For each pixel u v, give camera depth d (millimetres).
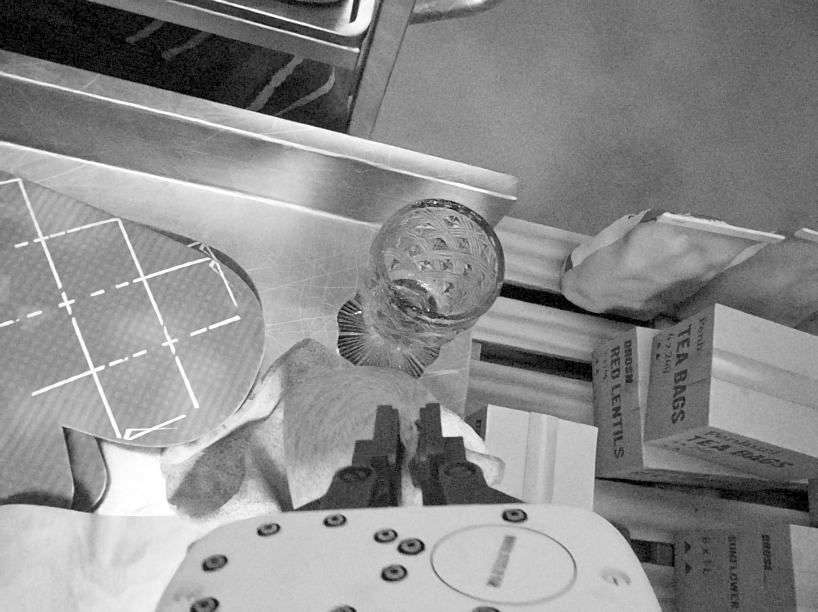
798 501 1550
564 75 1820
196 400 424
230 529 157
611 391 1293
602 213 1701
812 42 2116
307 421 354
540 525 151
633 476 1280
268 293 503
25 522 369
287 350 473
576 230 1665
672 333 1181
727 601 1138
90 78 438
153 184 509
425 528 151
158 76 763
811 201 1892
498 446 1062
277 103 764
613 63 1879
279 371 468
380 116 1634
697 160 1838
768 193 1862
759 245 1277
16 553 361
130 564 417
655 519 1313
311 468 321
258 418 466
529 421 1088
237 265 486
